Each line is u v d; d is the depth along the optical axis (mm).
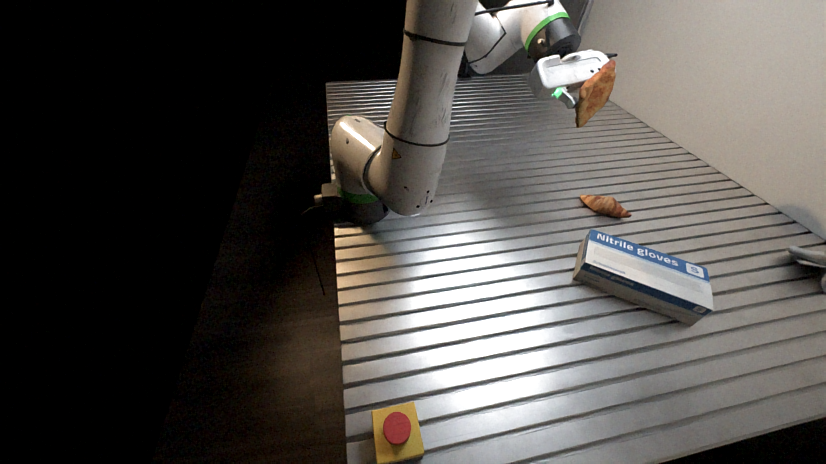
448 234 811
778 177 901
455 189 936
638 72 1280
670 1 1127
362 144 642
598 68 687
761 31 899
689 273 654
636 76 1290
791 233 843
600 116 1313
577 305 667
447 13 412
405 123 511
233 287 1638
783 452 1037
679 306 624
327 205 812
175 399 1261
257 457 1135
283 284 1660
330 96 1379
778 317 660
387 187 594
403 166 550
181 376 1323
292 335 1463
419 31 434
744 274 739
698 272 657
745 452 1146
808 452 975
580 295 684
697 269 663
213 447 1153
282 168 2399
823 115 803
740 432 508
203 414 1226
